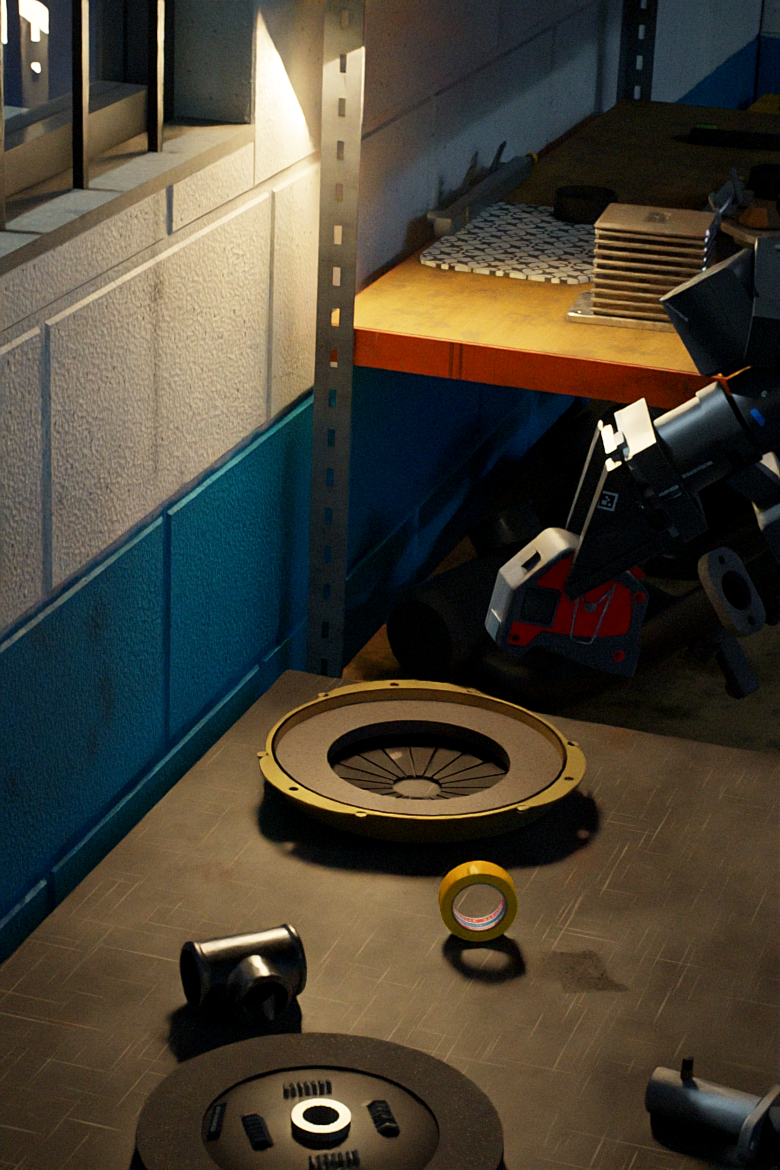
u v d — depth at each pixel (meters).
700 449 1.782
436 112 2.757
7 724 1.990
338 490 2.461
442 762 2.301
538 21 3.068
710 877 2.138
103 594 2.125
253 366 2.366
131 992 1.941
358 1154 1.719
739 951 2.030
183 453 2.241
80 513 2.058
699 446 1.782
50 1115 1.791
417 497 2.918
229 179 2.241
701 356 1.778
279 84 2.318
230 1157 1.722
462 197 2.769
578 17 3.232
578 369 2.347
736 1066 1.880
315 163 2.444
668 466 1.763
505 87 2.982
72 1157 1.747
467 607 2.571
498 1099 1.830
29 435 1.949
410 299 2.490
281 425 2.459
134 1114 1.796
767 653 2.713
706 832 2.211
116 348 2.074
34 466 1.965
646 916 2.075
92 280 2.019
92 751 2.154
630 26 3.346
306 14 2.353
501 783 2.215
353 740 2.305
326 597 2.667
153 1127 1.753
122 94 2.211
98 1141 1.765
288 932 1.928
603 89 3.405
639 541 1.799
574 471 2.927
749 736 2.528
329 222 2.372
